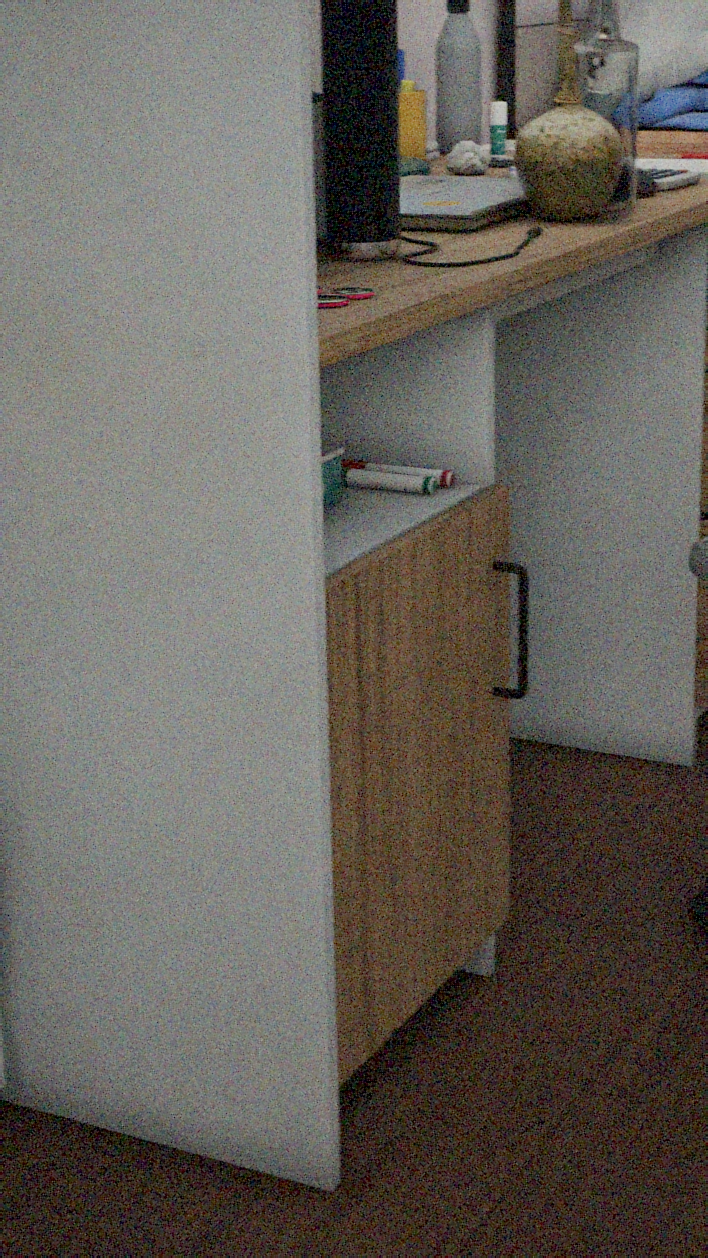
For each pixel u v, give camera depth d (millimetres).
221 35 1569
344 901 1842
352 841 1841
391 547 1854
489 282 1897
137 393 1696
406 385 2061
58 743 1841
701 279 2569
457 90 2957
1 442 1775
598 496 2715
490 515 2022
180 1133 1905
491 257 1988
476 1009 2149
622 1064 2039
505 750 2131
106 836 1845
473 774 2065
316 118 2027
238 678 1730
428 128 3177
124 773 1816
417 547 1884
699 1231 1775
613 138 2222
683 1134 1918
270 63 1557
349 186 1986
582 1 3646
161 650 1759
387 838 1905
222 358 1649
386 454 2093
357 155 1975
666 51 3298
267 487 1664
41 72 1652
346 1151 1903
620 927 2320
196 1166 1885
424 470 2042
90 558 1766
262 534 1679
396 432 2081
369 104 1961
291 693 1710
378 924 1911
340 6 1938
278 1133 1850
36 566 1796
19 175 1689
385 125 1974
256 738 1739
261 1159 1868
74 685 1814
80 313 1700
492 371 2027
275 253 1600
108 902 1866
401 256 2036
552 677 2822
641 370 2638
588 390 2680
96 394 1715
